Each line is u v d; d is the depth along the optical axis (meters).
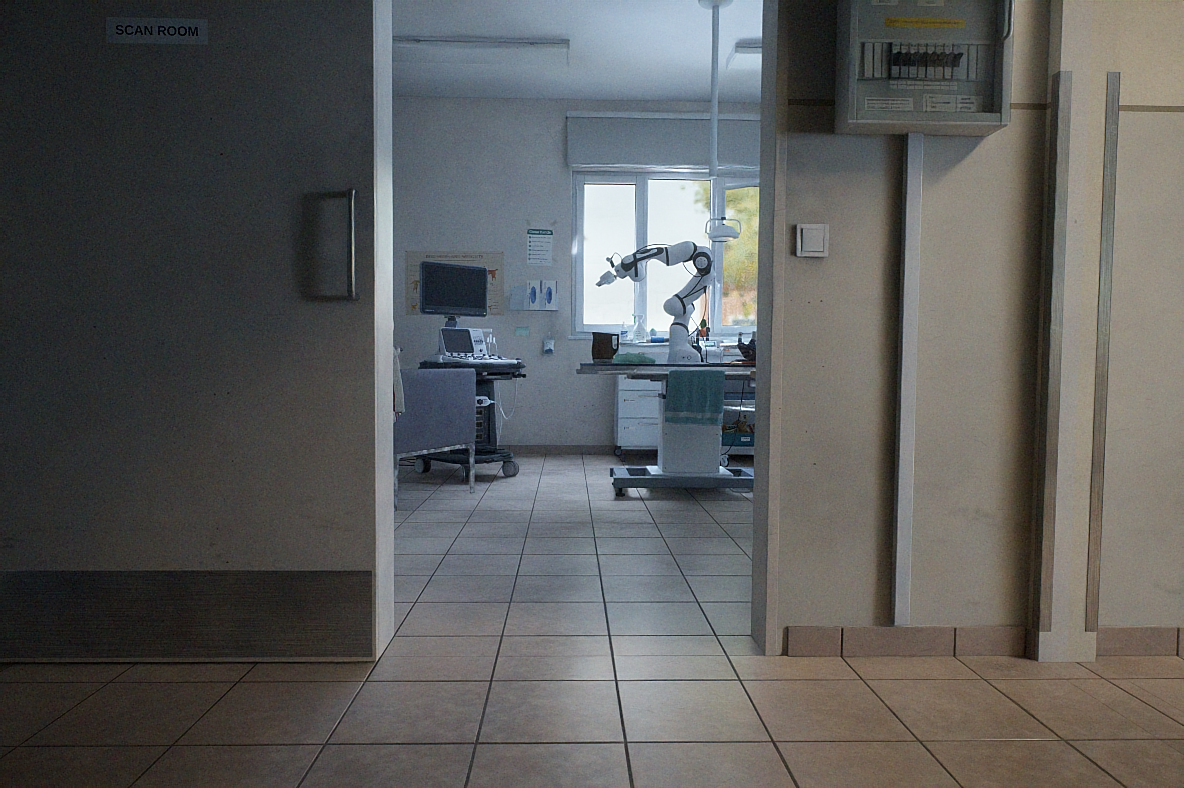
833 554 1.990
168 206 1.848
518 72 5.629
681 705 1.702
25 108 1.827
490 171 6.198
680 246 4.322
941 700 1.739
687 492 4.509
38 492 1.871
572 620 2.257
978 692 1.783
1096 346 1.934
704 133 6.181
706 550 3.115
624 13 4.663
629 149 6.170
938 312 1.968
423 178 6.186
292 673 1.858
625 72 5.611
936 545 1.997
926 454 1.985
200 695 1.733
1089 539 1.956
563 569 2.811
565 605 2.395
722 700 1.730
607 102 6.199
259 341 1.869
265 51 1.837
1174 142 1.964
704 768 1.438
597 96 6.122
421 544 3.176
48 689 1.757
